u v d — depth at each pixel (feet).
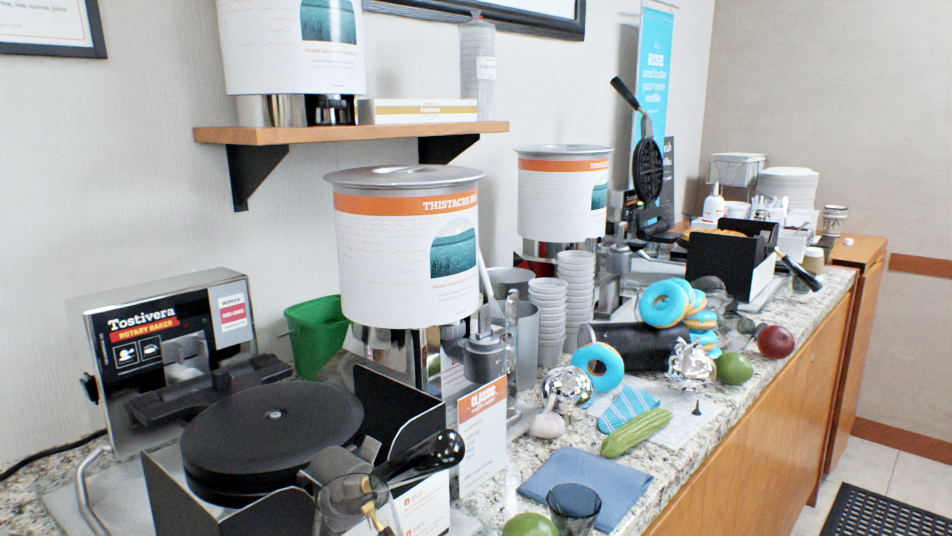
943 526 6.641
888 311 7.890
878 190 7.668
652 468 2.815
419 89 4.531
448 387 3.268
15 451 2.942
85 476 2.800
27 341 2.897
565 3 5.698
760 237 4.983
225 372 2.455
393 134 3.499
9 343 2.843
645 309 3.705
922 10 6.987
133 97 3.057
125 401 2.532
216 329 2.785
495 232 5.570
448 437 1.538
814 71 7.850
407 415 2.380
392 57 4.280
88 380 2.508
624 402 3.328
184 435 2.099
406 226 2.739
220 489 1.944
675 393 3.524
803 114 8.046
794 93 8.062
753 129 8.507
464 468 2.573
